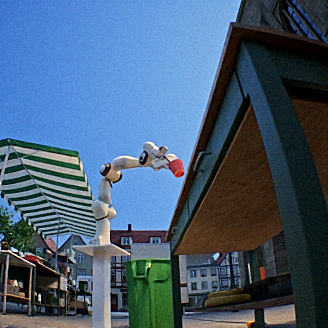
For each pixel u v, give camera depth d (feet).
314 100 1.941
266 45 1.982
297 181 1.288
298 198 1.237
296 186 1.272
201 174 3.408
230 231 4.837
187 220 4.321
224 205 3.686
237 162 2.702
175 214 5.140
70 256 19.820
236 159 2.651
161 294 8.453
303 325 1.001
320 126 2.208
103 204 6.894
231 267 22.871
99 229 6.659
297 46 1.962
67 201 16.233
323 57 2.034
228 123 2.360
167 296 8.526
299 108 2.004
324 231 1.150
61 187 14.505
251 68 1.785
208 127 2.914
